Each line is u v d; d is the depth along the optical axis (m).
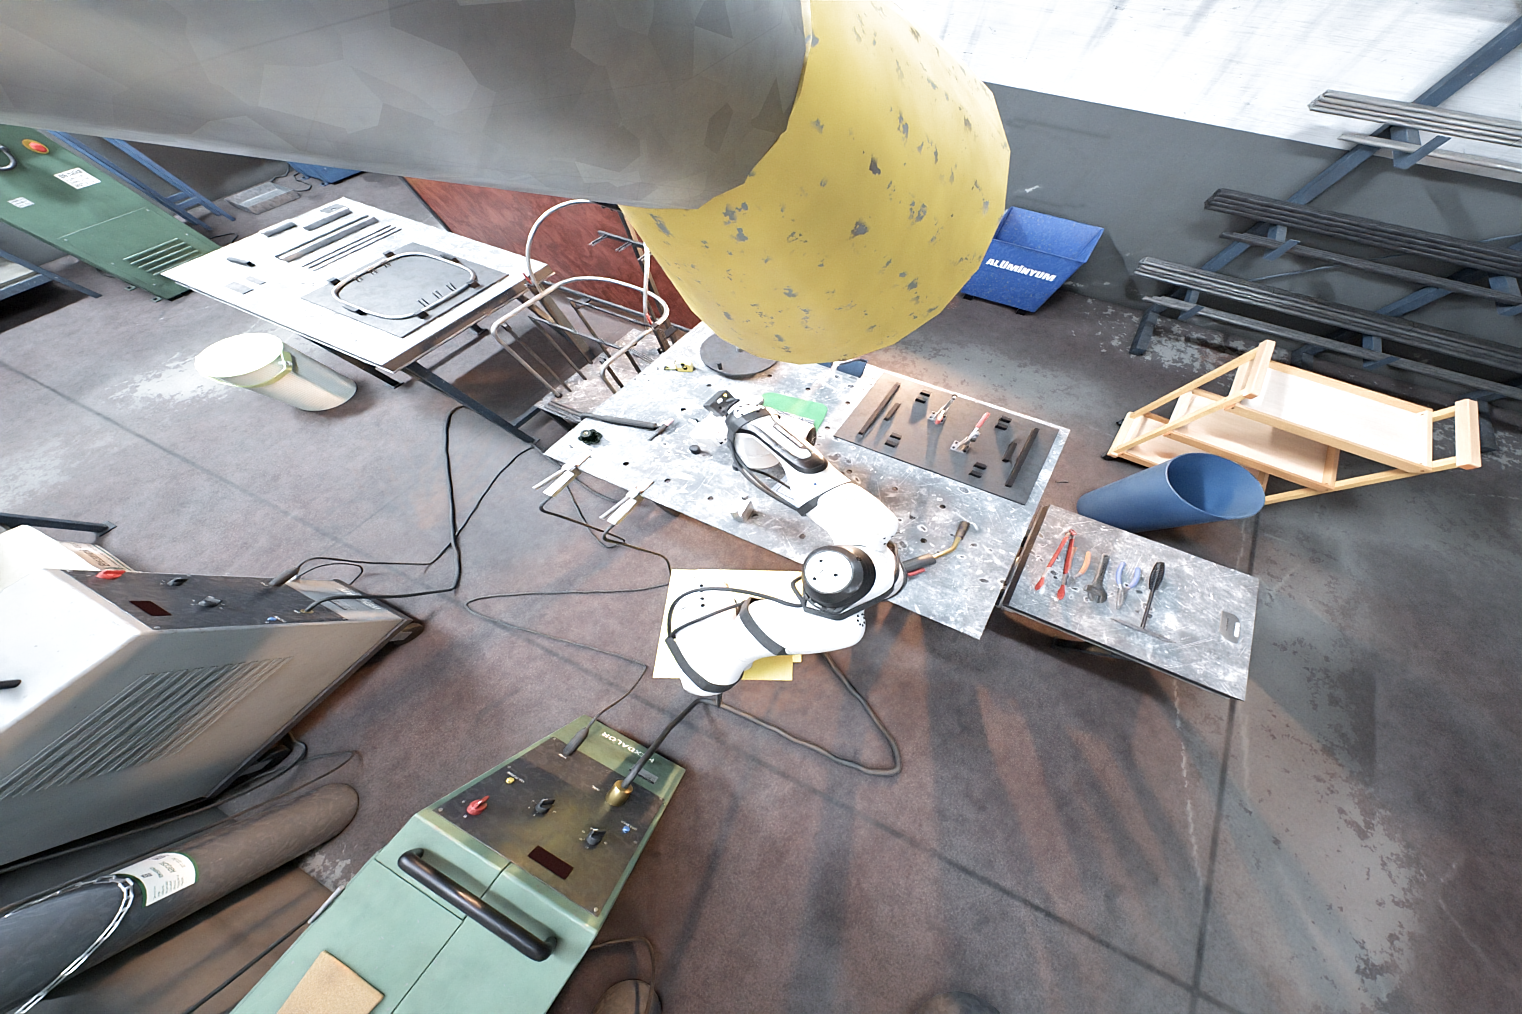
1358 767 1.428
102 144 2.475
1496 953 1.210
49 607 0.868
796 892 1.236
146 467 1.874
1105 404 2.206
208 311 2.375
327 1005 0.605
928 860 1.279
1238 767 1.419
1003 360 2.347
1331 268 2.023
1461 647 1.635
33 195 1.905
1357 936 1.220
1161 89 1.717
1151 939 1.206
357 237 1.520
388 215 1.593
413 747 1.387
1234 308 2.364
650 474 1.009
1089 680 1.541
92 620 0.858
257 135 0.076
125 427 1.976
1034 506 0.993
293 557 1.690
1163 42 1.604
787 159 0.169
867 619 1.629
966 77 0.236
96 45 0.055
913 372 2.284
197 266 1.417
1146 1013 1.134
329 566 1.676
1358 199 1.774
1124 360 2.372
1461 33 1.342
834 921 1.207
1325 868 1.294
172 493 1.815
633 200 0.157
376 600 1.500
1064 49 1.725
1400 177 1.671
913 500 0.992
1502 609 1.715
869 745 1.423
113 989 0.865
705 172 0.151
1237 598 1.115
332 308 1.322
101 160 2.309
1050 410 2.176
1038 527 1.217
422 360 2.234
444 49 0.075
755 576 1.077
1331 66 1.499
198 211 2.850
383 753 1.376
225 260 1.436
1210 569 1.154
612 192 0.143
